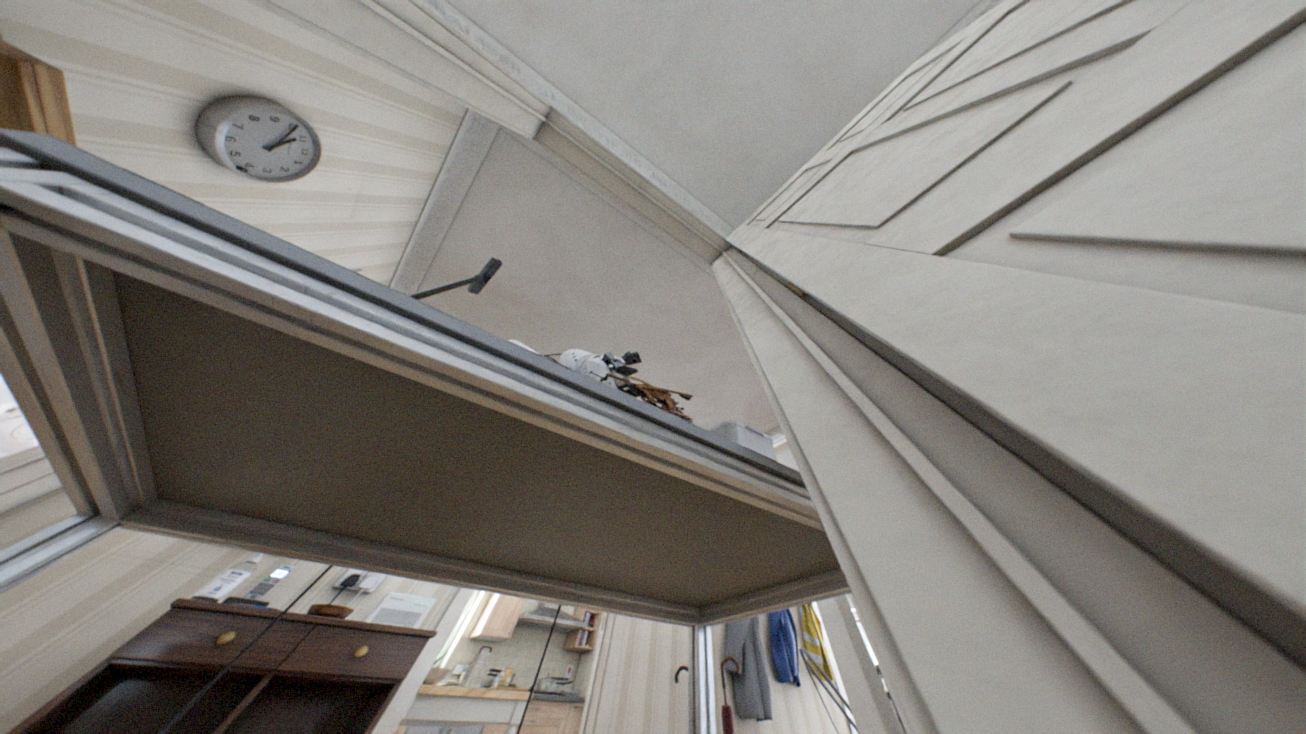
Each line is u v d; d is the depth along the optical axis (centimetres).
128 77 61.6
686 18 120.9
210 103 72.9
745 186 156.7
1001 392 16.6
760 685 195.1
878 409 25.3
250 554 128.3
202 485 49.3
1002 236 25.2
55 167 22.3
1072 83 32.5
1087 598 12.9
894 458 22.5
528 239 173.5
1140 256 17.1
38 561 42.4
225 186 86.8
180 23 61.7
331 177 108.2
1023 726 12.0
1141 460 11.6
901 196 42.0
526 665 403.2
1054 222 21.9
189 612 95.6
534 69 130.1
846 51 126.3
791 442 31.7
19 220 20.8
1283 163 14.9
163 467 46.2
